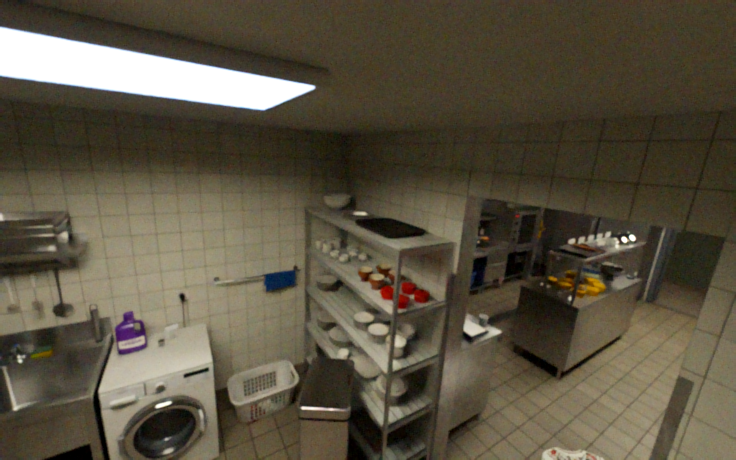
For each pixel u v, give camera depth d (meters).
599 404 3.014
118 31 0.521
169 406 1.944
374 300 1.901
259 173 2.545
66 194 1.944
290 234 2.815
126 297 2.243
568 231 5.804
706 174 0.959
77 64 0.670
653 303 5.458
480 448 2.472
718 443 0.982
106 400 1.785
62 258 1.868
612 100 0.869
